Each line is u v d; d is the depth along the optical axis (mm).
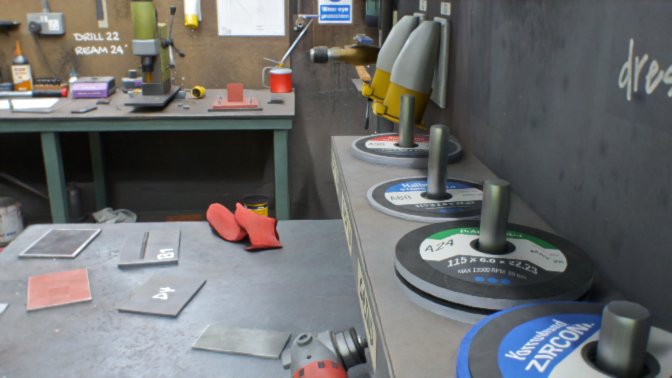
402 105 652
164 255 1112
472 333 257
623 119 362
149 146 3036
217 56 2913
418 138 699
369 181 575
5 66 2860
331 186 3161
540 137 488
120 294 988
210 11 2849
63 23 2805
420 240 398
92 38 2848
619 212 369
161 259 1096
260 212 2977
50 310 936
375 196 525
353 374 789
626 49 358
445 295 336
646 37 337
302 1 2880
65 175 3050
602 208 389
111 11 2821
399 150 648
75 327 891
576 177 425
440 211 490
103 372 788
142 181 3087
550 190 470
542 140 484
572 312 271
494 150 602
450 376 288
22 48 2842
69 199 2913
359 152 643
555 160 460
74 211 2933
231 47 2903
